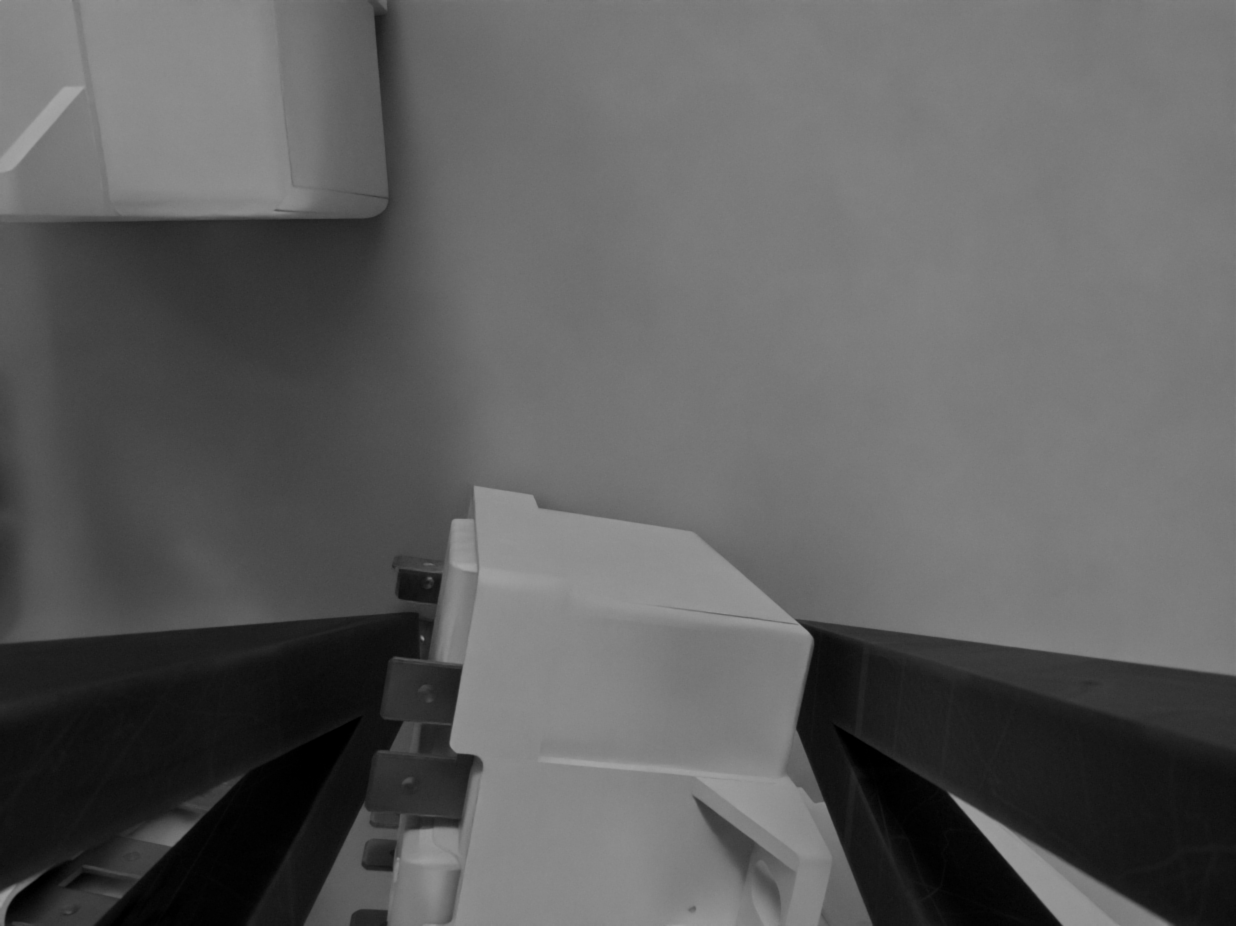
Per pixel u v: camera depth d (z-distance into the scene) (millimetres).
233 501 127
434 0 120
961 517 132
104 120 78
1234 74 126
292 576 129
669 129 123
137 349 124
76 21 75
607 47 122
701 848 88
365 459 127
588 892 87
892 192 126
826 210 126
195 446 126
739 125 124
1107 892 141
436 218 123
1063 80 125
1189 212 128
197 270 123
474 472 128
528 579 82
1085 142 126
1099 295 129
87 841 50
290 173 81
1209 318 131
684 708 87
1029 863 115
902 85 124
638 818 86
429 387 126
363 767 92
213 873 73
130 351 124
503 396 127
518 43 121
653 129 123
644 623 85
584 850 86
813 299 127
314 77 88
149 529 127
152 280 122
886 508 132
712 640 86
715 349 128
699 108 123
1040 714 54
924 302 128
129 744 53
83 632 128
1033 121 126
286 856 75
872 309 128
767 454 130
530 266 125
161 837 107
